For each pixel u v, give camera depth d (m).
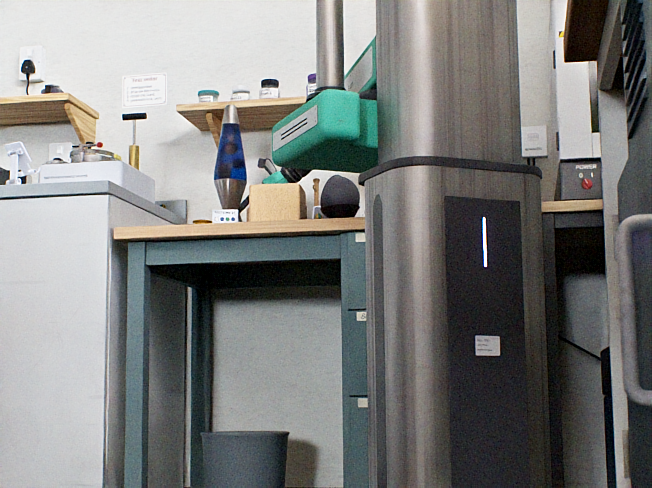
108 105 3.312
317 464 3.039
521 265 1.747
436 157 1.710
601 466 2.890
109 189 2.596
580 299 2.959
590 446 2.902
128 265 2.599
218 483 2.624
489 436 1.682
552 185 3.015
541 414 1.732
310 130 1.869
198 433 3.033
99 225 2.595
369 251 1.793
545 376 1.755
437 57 1.765
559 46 2.483
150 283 2.870
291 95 3.201
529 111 3.056
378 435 1.729
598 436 2.902
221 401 3.117
